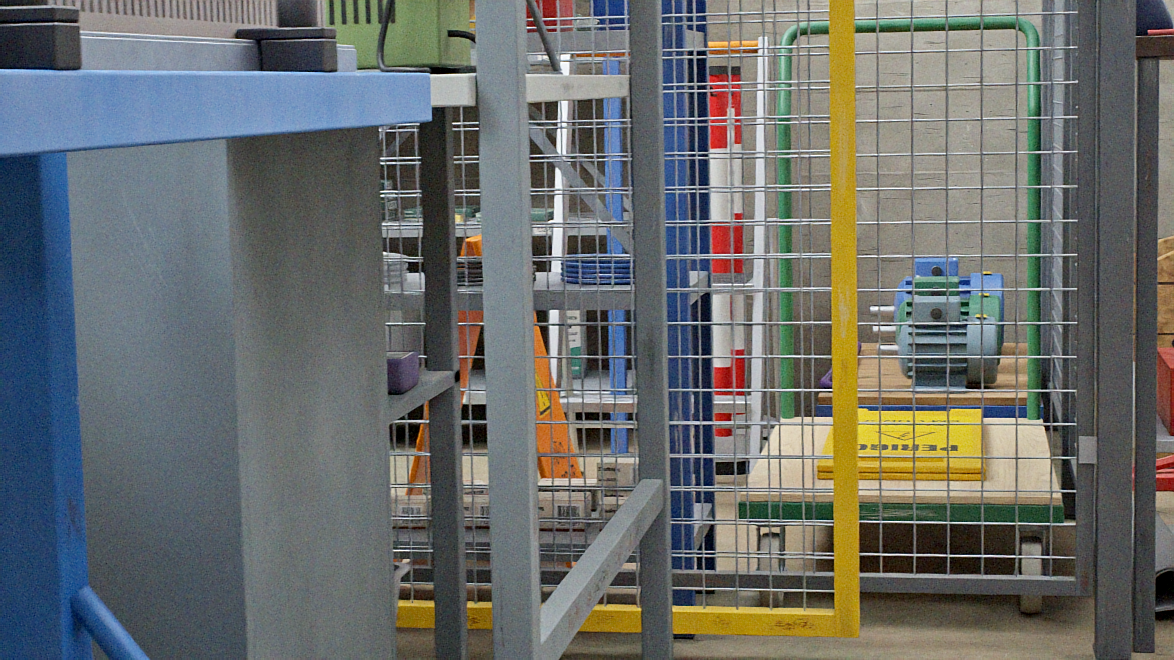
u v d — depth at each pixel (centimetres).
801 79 526.6
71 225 203.7
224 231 201.1
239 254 203.5
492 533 201.0
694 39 305.7
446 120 294.4
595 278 335.3
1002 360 484.7
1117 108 301.4
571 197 540.3
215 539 204.9
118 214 202.7
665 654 296.7
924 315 438.1
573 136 538.4
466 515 328.3
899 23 413.9
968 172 522.2
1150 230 309.9
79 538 191.4
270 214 212.7
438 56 200.1
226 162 200.3
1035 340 409.0
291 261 219.4
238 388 203.2
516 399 199.0
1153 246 310.1
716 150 473.4
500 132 196.3
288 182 218.5
